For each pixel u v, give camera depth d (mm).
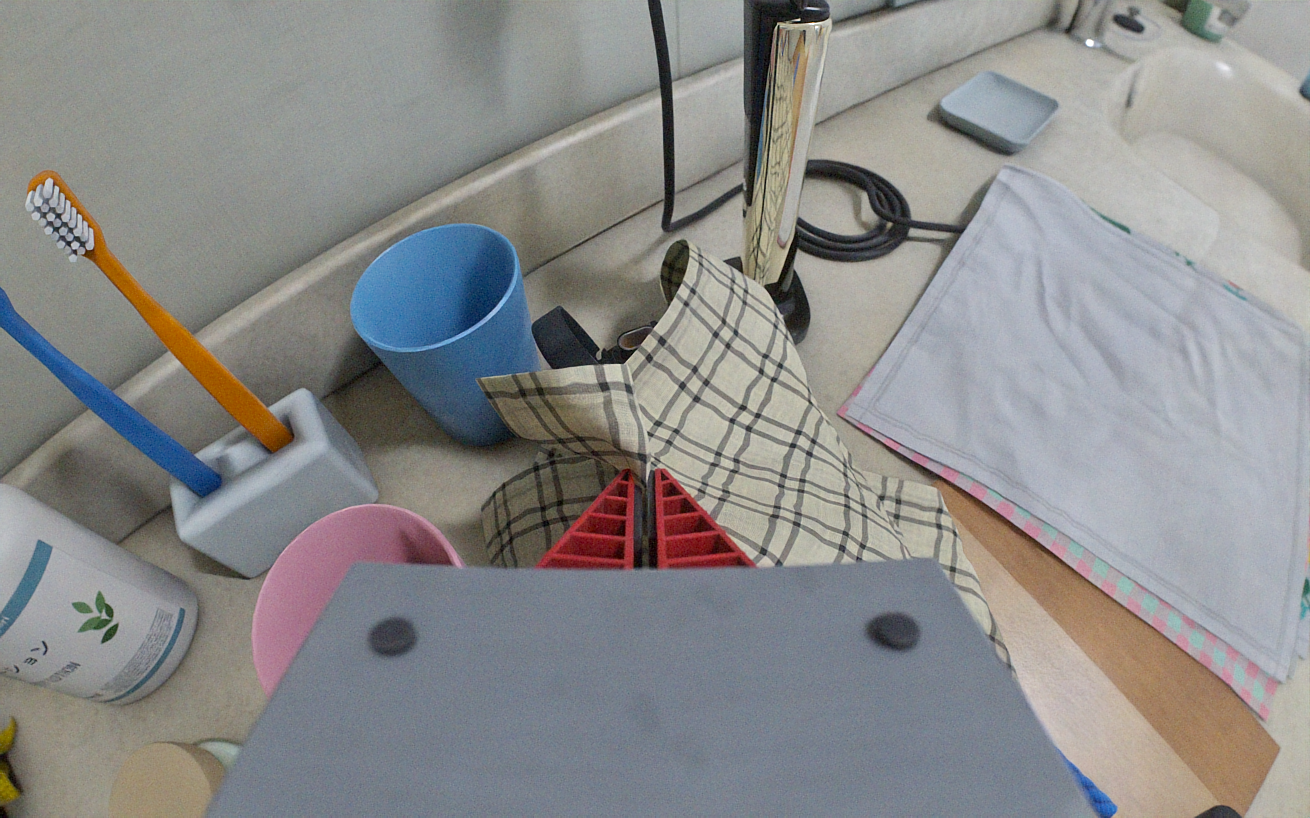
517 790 51
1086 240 339
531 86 279
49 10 123
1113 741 182
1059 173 392
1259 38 726
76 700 204
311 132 222
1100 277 322
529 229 320
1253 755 166
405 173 266
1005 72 488
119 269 139
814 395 288
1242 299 312
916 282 329
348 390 304
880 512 222
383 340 242
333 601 75
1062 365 286
